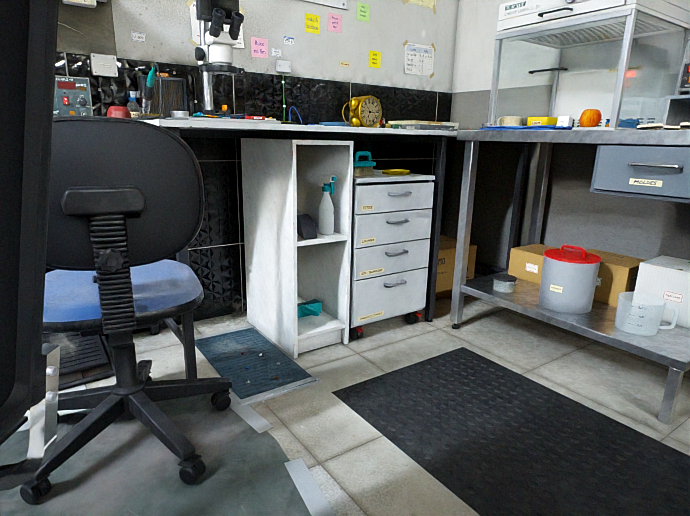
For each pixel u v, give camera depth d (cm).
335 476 113.3
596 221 205.6
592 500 107.0
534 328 206.1
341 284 182.0
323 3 205.3
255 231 186.3
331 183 169.2
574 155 209.7
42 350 61.5
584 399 149.9
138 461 116.8
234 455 119.8
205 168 192.1
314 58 209.5
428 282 207.1
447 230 279.7
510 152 236.8
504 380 159.9
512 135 162.7
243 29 188.6
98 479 110.5
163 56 174.0
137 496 105.6
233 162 198.3
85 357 155.1
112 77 165.6
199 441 125.0
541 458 120.8
